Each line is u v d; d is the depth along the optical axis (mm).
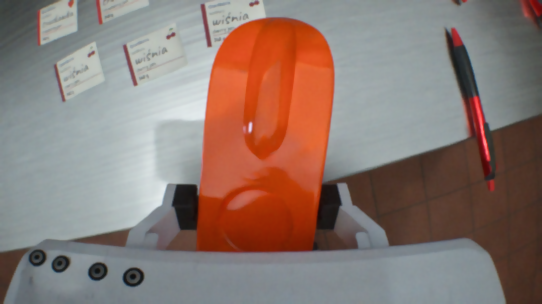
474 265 110
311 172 145
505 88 232
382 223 1144
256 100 140
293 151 145
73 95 243
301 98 143
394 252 119
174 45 237
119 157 248
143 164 248
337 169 244
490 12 224
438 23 228
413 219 1140
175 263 115
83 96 243
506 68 229
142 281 108
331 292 107
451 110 236
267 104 139
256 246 156
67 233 257
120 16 236
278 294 106
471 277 106
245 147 148
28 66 242
